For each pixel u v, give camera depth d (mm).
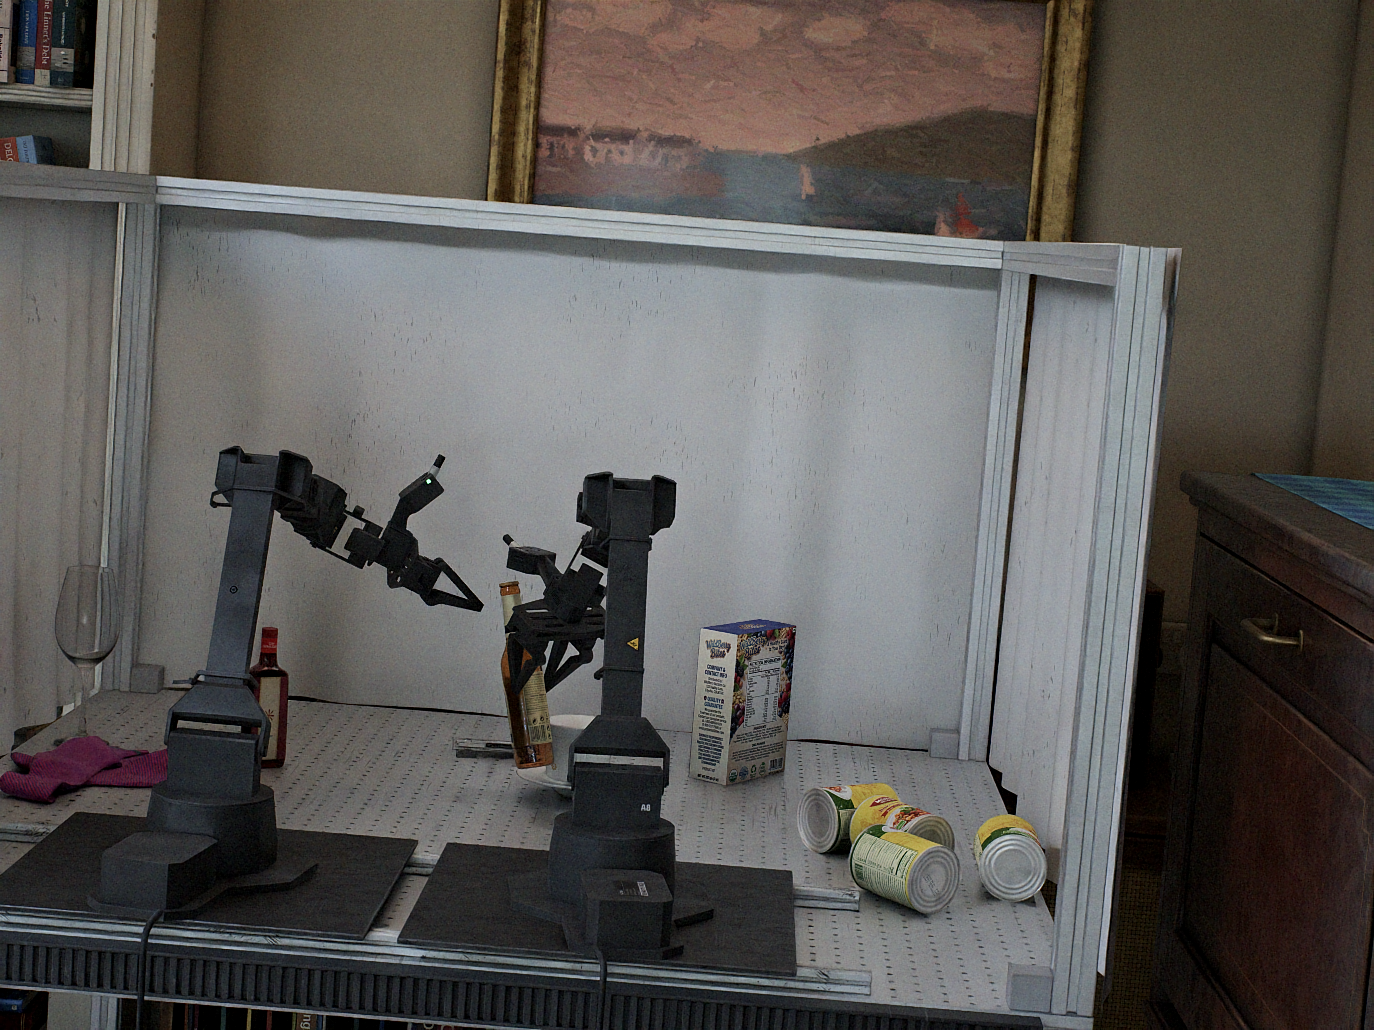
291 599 3626
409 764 3254
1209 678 2578
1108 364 2353
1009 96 4050
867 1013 2367
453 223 3490
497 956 2416
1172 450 4126
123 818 2757
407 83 4076
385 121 4084
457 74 4074
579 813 2540
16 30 3766
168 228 3557
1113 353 2326
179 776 2555
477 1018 2380
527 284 3552
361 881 2576
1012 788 3366
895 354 3546
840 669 3607
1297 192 4076
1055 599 3065
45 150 3836
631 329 3559
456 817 2989
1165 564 4147
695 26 4044
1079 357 3028
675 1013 2373
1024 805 3145
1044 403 3323
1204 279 4094
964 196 4068
